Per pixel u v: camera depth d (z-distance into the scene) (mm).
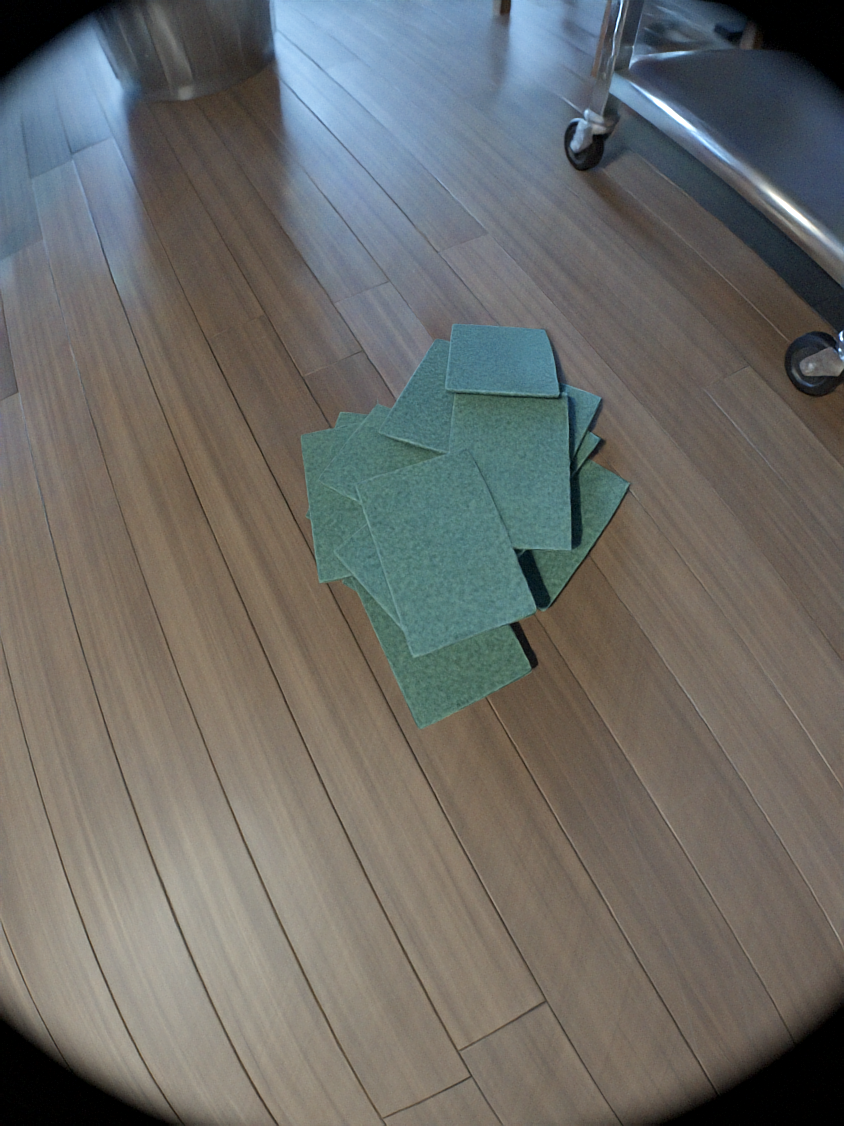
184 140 864
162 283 721
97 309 707
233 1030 400
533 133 845
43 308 713
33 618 540
